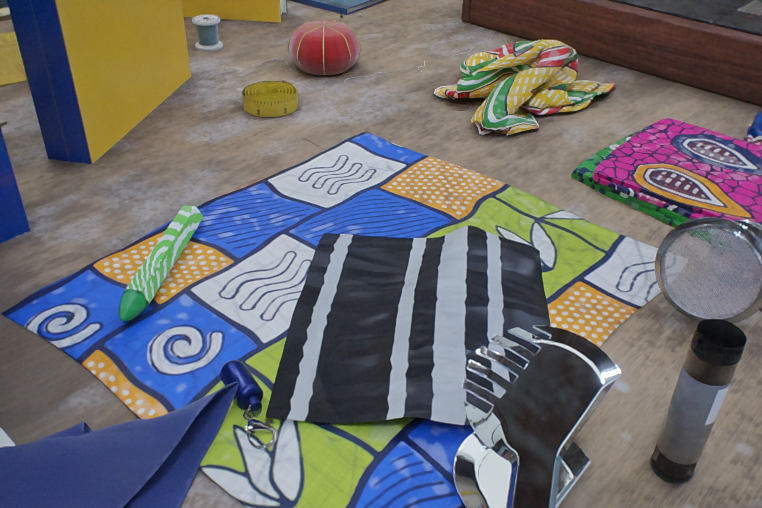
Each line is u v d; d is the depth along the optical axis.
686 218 0.548
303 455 0.367
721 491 0.356
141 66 0.670
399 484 0.354
